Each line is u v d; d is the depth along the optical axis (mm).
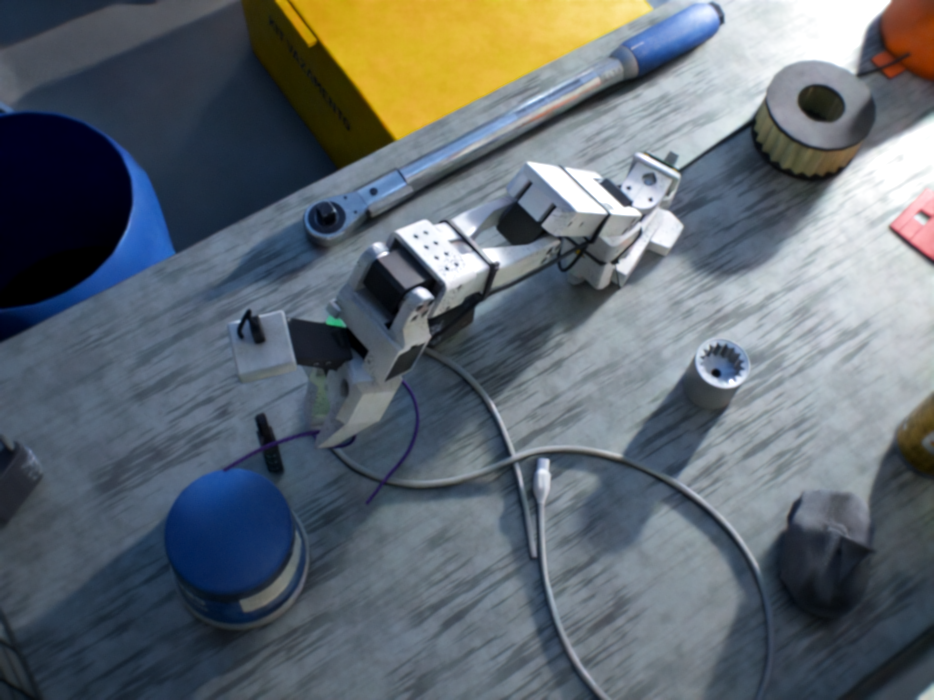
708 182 1078
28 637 863
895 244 1055
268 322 716
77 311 990
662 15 1171
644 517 925
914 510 937
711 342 951
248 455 810
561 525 920
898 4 1155
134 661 858
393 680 859
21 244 1817
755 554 915
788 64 1148
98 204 1778
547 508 926
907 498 942
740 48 1155
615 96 1121
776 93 1065
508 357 986
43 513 907
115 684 850
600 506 928
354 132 1888
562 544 912
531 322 1003
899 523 932
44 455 929
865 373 993
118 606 876
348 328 753
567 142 1093
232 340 711
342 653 867
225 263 1017
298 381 968
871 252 1050
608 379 980
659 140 1098
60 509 909
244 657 863
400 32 1794
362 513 917
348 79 1751
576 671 868
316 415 818
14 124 1580
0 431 837
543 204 794
